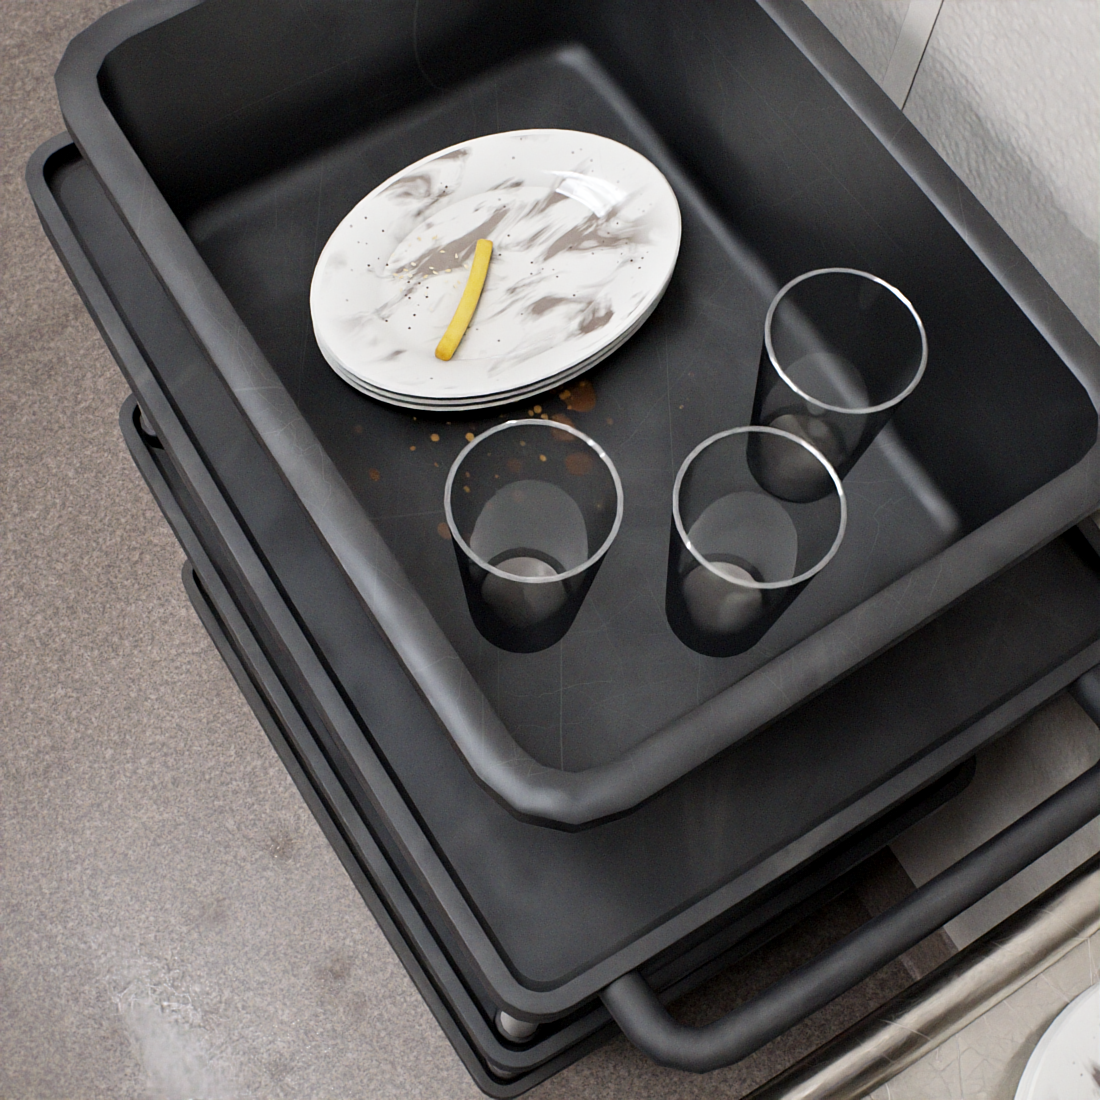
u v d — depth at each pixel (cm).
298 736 128.0
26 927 177.4
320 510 79.3
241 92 98.8
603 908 90.5
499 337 100.4
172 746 186.4
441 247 102.6
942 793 128.7
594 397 101.9
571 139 104.3
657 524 98.9
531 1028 115.7
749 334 104.1
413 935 122.7
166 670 189.8
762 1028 85.6
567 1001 86.3
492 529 98.2
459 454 100.0
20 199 213.2
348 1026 175.5
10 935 177.0
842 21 103.9
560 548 98.0
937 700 96.0
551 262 102.6
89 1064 172.1
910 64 99.4
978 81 94.3
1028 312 85.9
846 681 96.2
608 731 93.9
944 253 89.5
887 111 90.2
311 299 98.8
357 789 128.8
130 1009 174.8
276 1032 174.8
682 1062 85.2
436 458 99.8
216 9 92.3
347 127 107.0
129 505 197.3
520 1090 152.7
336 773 129.1
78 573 193.7
